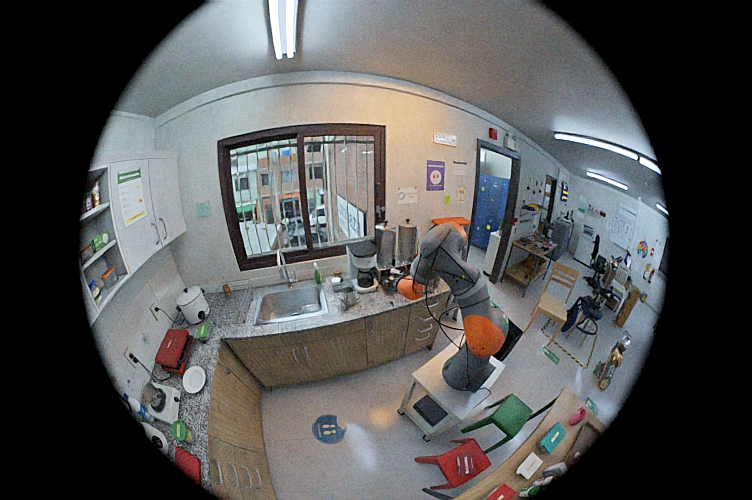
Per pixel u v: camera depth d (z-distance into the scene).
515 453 0.256
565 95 0.440
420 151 1.407
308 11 0.263
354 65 0.835
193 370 0.499
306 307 1.389
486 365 0.625
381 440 0.883
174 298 0.849
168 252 0.859
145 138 0.377
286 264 1.392
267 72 0.700
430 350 1.723
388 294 1.286
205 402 0.382
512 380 1.168
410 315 1.329
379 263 1.398
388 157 1.340
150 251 0.483
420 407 0.939
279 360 1.062
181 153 0.703
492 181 3.264
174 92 0.336
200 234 0.997
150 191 0.461
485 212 3.635
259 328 0.933
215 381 0.580
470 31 0.345
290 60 0.643
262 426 0.829
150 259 0.617
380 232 1.293
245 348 0.924
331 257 1.510
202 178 0.869
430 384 0.722
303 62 0.704
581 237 2.967
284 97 0.890
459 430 0.869
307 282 1.424
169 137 0.582
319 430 0.933
